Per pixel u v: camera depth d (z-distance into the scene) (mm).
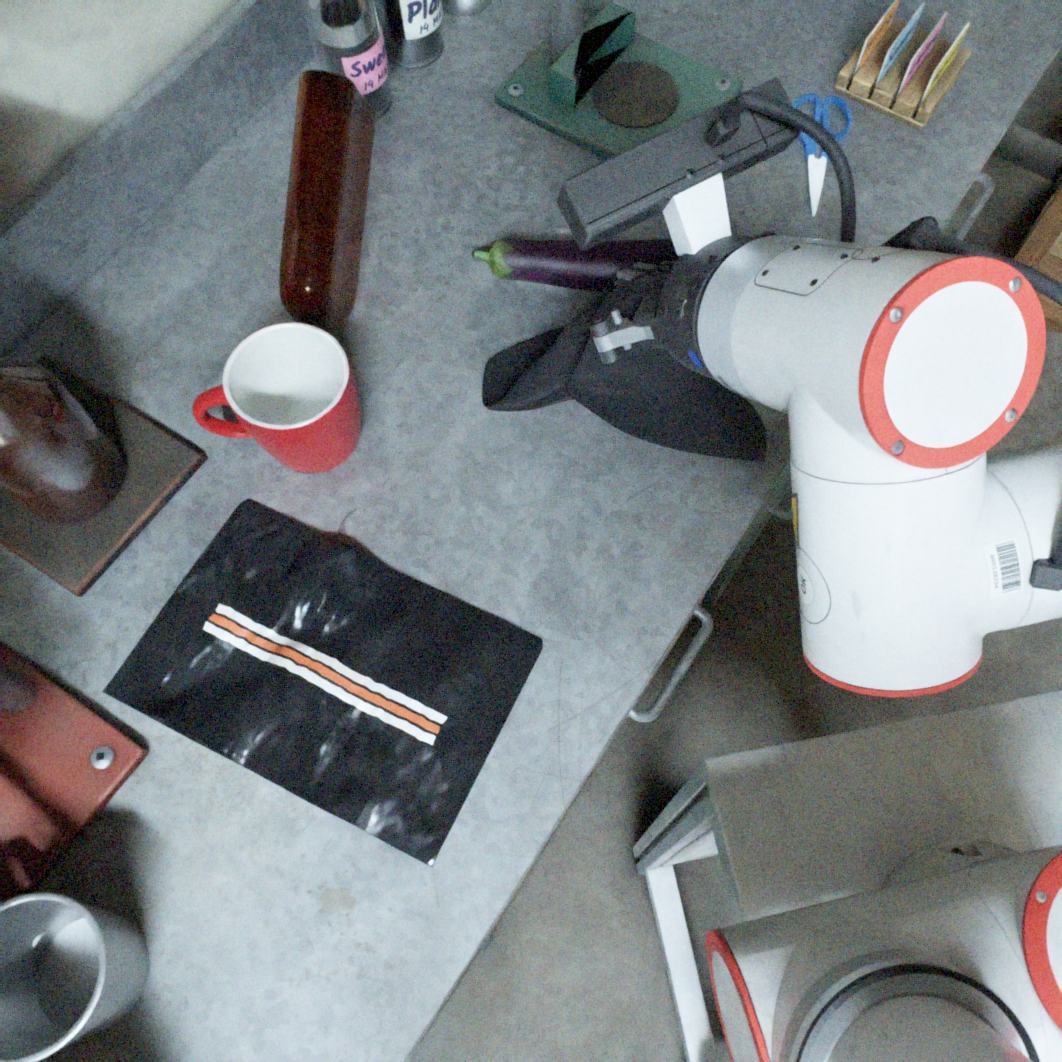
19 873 641
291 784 664
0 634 716
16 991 604
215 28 822
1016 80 912
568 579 727
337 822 662
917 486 386
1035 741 743
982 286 354
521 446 771
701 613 856
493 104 907
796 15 947
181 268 839
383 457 768
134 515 738
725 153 484
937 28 870
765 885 706
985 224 1904
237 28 831
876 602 411
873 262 375
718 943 533
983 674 1564
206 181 875
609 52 906
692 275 489
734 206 860
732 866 711
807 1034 445
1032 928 497
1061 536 400
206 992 624
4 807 657
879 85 882
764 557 1644
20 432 632
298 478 762
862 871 709
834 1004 444
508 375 791
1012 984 489
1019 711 752
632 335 549
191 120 841
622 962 1408
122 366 802
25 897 566
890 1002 445
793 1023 464
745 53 928
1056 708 753
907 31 876
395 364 801
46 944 629
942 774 735
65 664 706
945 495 389
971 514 400
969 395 369
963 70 917
